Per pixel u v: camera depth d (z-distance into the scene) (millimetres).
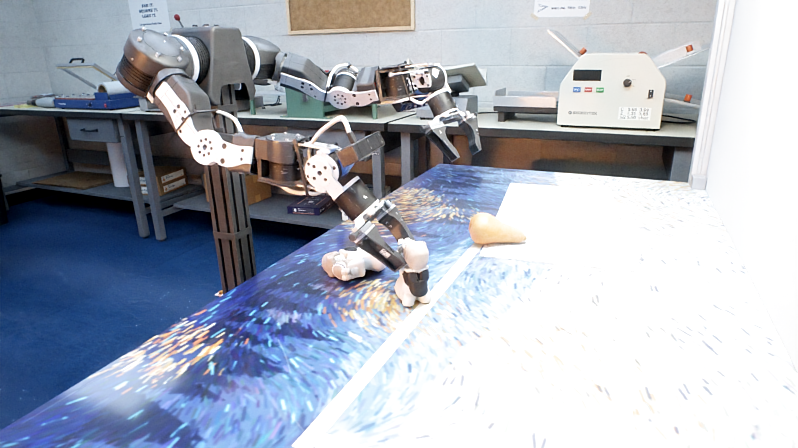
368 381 630
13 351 2108
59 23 4138
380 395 604
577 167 2816
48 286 2713
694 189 1443
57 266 2974
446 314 787
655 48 2485
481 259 990
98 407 589
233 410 583
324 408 584
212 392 614
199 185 3859
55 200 4368
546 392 603
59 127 4372
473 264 968
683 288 854
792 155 742
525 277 909
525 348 693
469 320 768
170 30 3682
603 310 789
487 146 2988
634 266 944
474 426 551
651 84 1937
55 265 2989
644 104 1969
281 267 971
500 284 884
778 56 869
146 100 3019
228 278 1187
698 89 2464
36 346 2144
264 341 722
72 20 4065
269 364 669
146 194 3616
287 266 975
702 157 1453
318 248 1062
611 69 1978
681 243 1049
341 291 870
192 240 3355
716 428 538
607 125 2047
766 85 925
